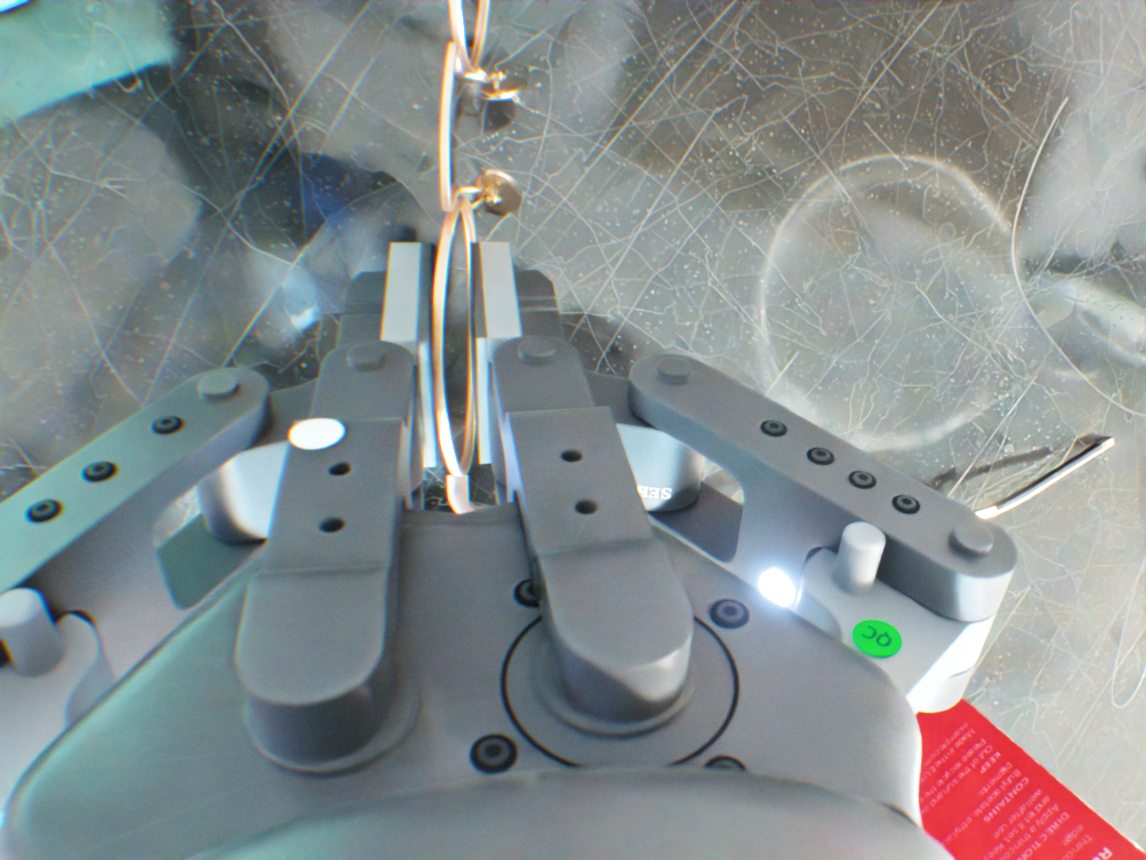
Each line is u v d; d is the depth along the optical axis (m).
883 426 0.209
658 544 0.088
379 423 0.096
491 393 0.122
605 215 0.173
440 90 0.155
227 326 0.148
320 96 0.146
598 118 0.168
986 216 0.208
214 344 0.148
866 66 0.188
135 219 0.137
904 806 0.081
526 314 0.141
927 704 0.118
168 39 0.132
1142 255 0.229
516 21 0.157
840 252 0.195
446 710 0.076
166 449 0.091
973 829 0.166
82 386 0.139
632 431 0.124
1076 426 0.232
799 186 0.188
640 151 0.173
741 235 0.186
